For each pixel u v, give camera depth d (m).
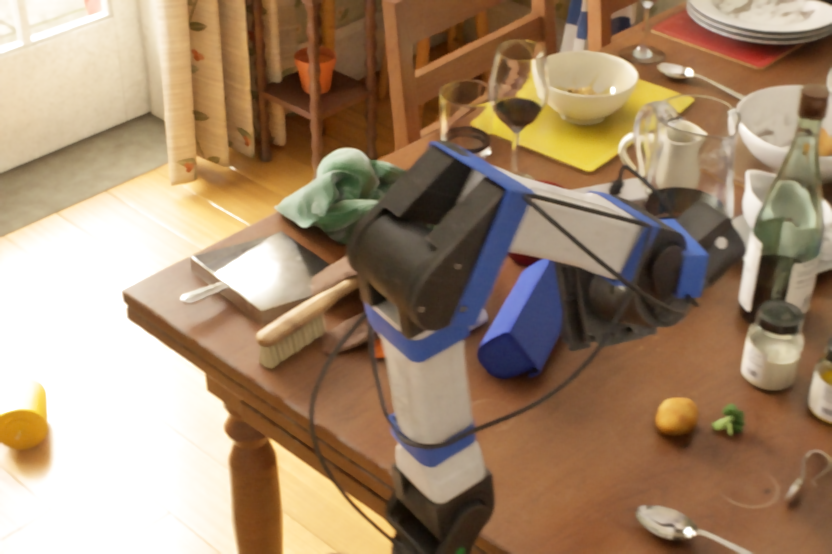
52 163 3.374
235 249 1.715
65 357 2.741
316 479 2.457
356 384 1.504
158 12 3.010
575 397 1.490
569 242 1.092
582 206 1.033
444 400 1.094
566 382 1.067
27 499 2.407
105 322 2.840
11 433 2.480
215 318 1.602
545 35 2.213
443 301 1.002
